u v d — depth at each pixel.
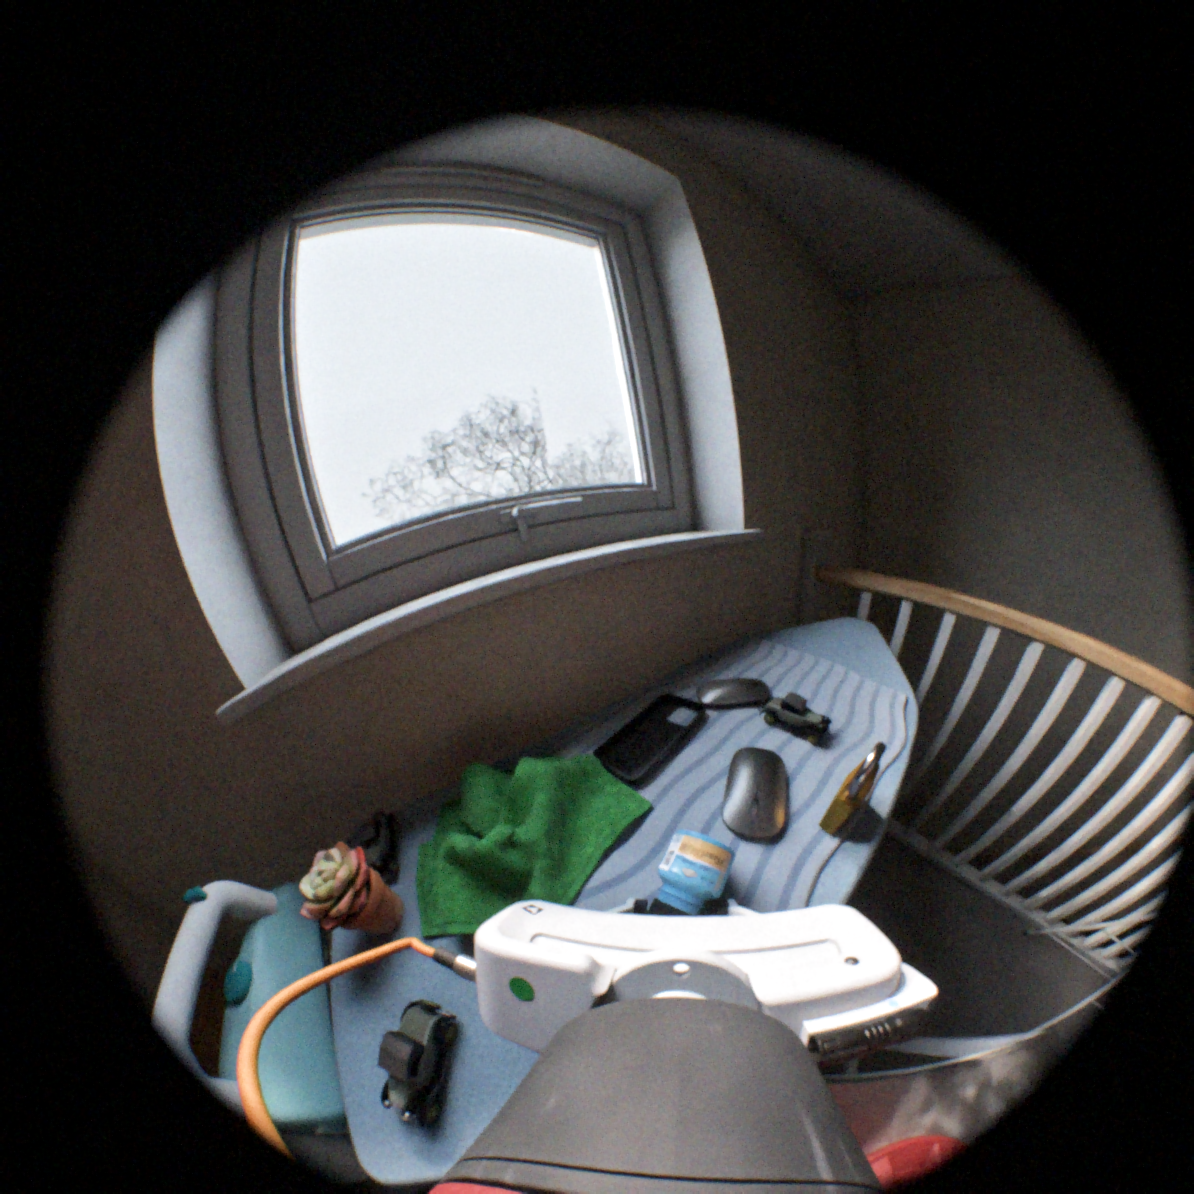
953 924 0.382
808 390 0.493
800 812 0.214
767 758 0.256
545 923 0.112
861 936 0.069
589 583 0.390
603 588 0.406
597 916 0.124
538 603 0.359
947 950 0.330
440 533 0.364
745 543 0.558
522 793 0.232
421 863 0.198
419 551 0.355
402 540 0.333
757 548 0.590
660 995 0.064
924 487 0.718
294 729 0.213
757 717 0.338
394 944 0.077
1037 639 0.252
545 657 0.395
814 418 0.552
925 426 0.561
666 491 0.567
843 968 0.054
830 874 0.159
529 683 0.395
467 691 0.344
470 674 0.339
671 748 0.305
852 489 0.872
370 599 0.330
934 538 0.789
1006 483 0.392
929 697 1.069
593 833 0.233
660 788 0.272
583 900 0.183
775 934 0.091
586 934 0.104
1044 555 0.362
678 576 0.482
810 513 0.695
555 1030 0.057
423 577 0.369
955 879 0.495
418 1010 0.088
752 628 0.696
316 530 0.247
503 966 0.071
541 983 0.067
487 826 0.224
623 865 0.206
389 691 0.281
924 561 0.877
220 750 0.146
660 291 0.298
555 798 0.233
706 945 0.092
